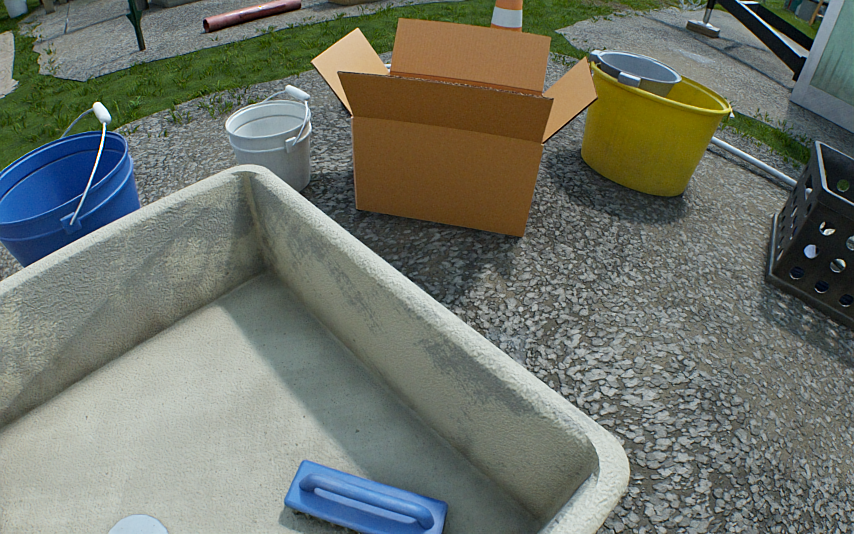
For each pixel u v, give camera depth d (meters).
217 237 0.619
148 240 0.535
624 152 1.075
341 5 2.468
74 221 0.560
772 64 2.605
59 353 0.500
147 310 0.585
